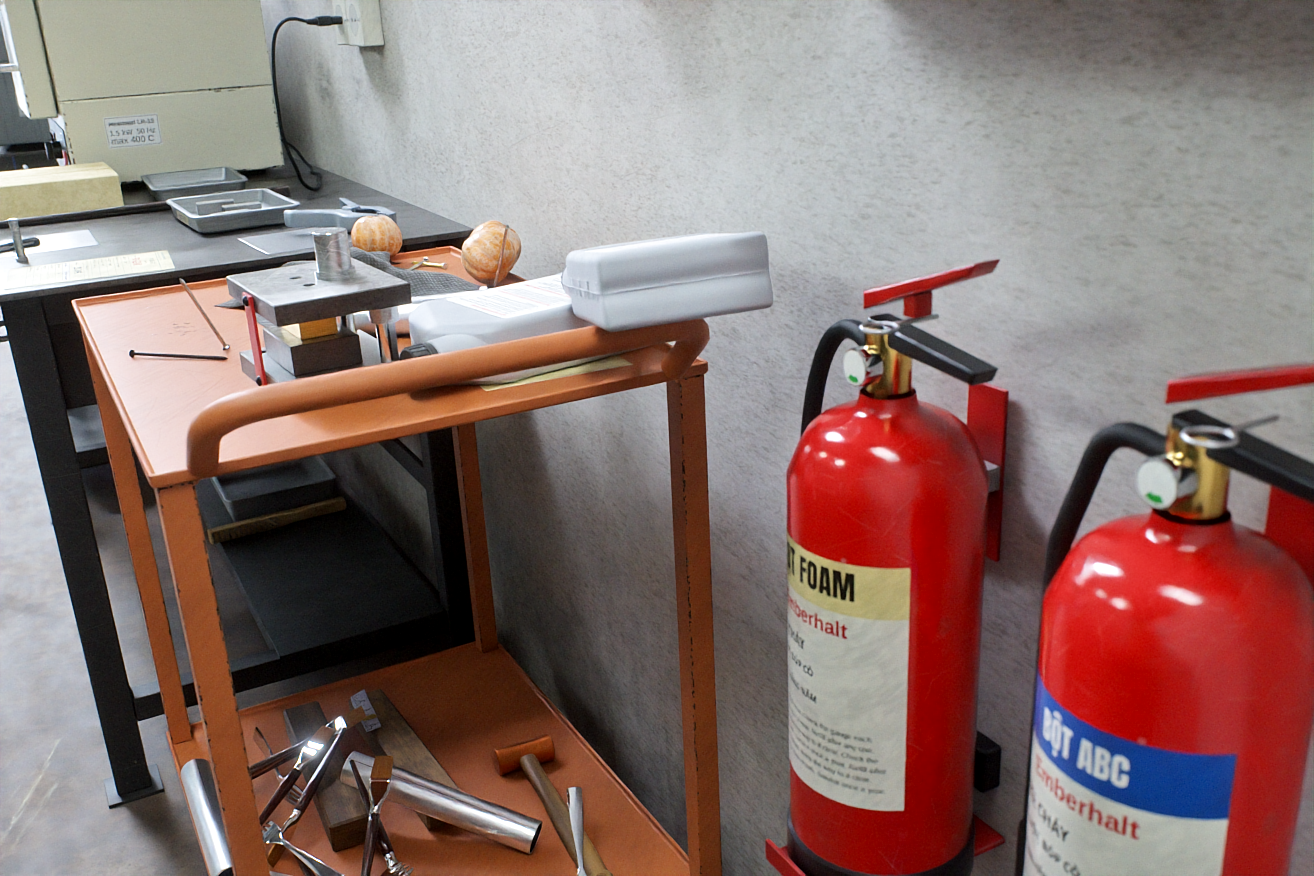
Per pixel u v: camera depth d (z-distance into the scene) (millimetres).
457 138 1854
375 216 1844
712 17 1167
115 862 1760
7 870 1755
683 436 1179
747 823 1463
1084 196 816
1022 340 894
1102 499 857
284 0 2616
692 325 1050
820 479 863
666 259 940
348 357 1156
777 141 1115
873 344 860
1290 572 647
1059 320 858
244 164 2533
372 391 928
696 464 1196
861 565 857
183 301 1543
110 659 1829
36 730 2095
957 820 949
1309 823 762
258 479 2685
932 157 938
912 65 936
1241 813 650
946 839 946
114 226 2044
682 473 1193
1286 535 727
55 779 1958
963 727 922
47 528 2916
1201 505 649
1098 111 791
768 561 1288
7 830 1841
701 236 1057
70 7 2307
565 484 1757
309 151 2700
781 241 1143
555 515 1819
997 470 931
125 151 2421
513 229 1729
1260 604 626
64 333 1721
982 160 892
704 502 1213
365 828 1515
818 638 900
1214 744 635
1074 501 730
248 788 1067
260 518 2420
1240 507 758
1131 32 756
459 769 1658
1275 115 684
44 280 1652
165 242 1882
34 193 2122
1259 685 623
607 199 1446
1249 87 695
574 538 1770
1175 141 745
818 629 897
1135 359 806
